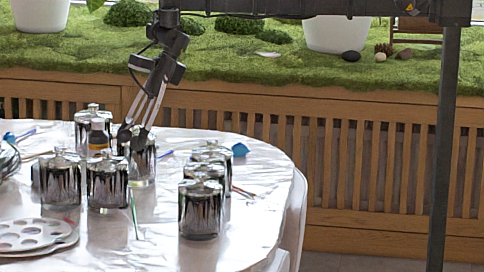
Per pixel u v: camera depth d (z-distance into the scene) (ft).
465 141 15.153
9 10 17.517
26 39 15.791
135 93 15.186
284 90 14.905
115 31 16.584
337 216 15.297
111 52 15.550
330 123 14.959
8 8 17.605
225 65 15.072
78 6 17.913
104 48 15.685
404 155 14.949
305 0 10.138
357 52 15.453
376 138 14.934
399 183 15.443
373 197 15.166
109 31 16.575
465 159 15.218
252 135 15.145
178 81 10.069
